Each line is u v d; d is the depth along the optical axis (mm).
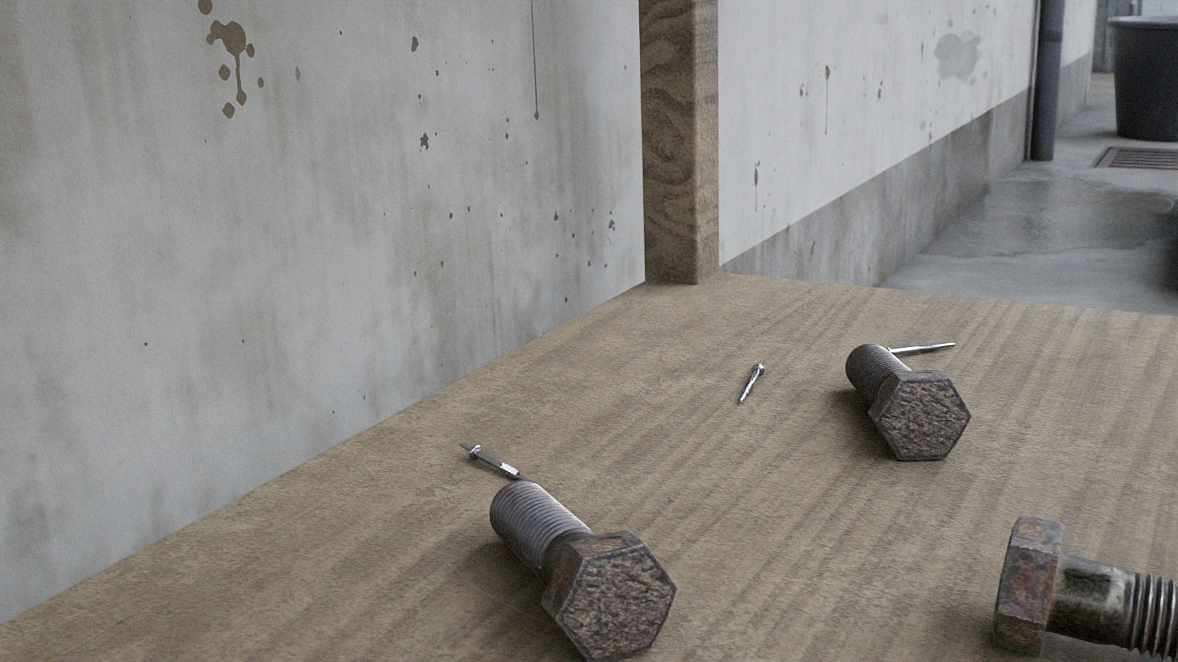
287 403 569
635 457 506
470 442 529
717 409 557
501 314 728
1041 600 336
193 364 513
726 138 1011
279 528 452
